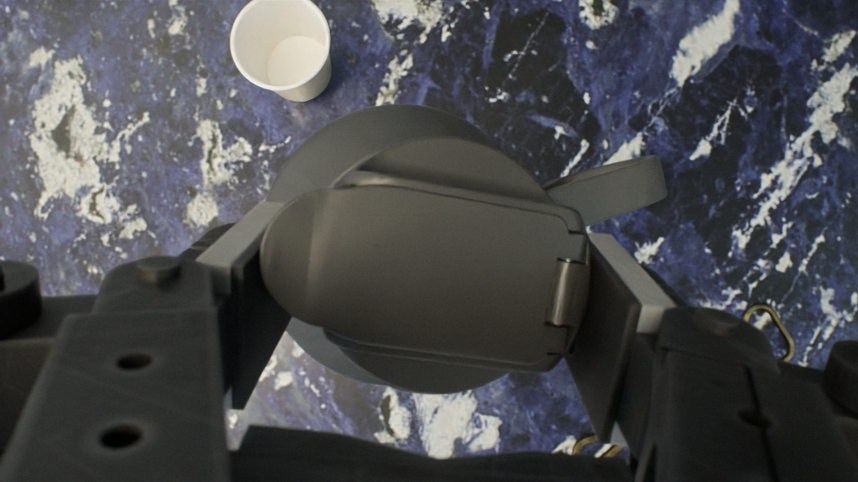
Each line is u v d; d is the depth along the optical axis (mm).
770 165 421
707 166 422
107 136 429
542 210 94
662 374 57
